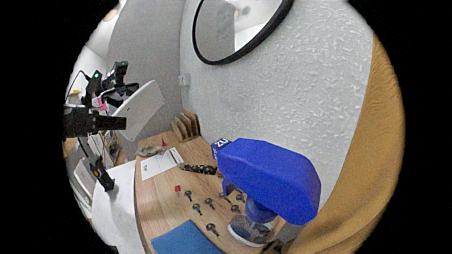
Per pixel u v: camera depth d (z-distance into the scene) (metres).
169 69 0.593
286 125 0.211
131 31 0.231
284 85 0.186
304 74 0.146
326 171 0.155
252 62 0.220
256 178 0.052
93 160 0.146
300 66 0.146
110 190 0.201
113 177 0.278
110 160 1.022
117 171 0.327
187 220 0.186
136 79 0.451
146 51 0.412
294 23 0.106
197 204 0.245
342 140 0.121
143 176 0.303
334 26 0.051
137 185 0.256
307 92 0.155
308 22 0.085
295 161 0.051
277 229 0.171
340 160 0.128
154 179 0.304
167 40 0.475
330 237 0.056
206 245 0.133
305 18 0.083
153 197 0.235
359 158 0.089
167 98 0.666
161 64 0.536
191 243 0.131
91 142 0.512
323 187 0.162
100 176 0.163
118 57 0.271
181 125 0.583
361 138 0.085
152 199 0.227
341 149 0.125
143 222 0.142
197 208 0.233
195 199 0.262
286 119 0.207
